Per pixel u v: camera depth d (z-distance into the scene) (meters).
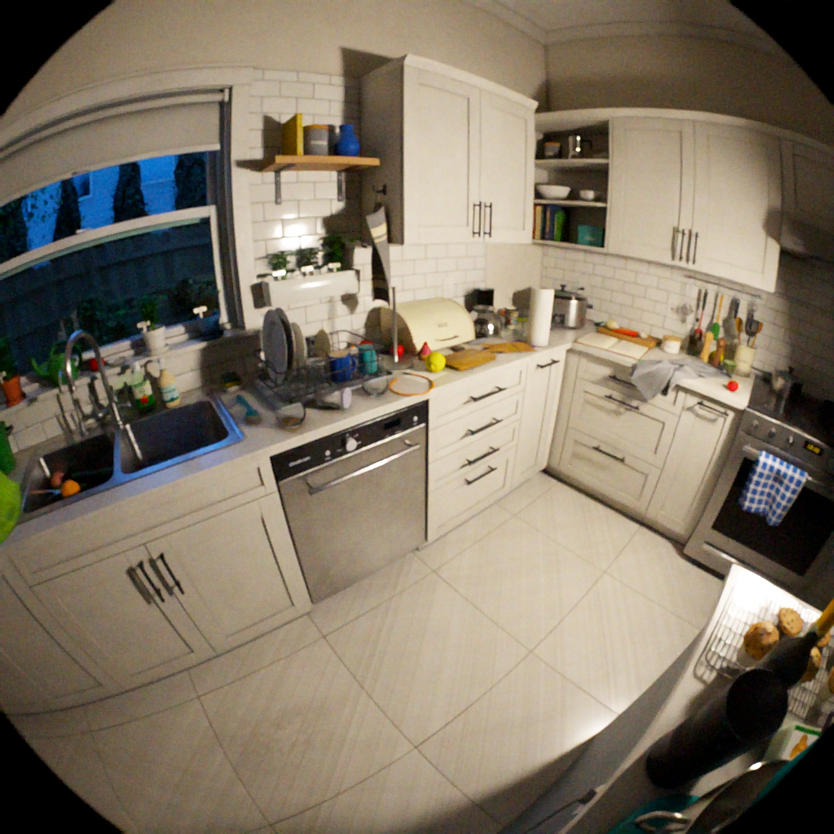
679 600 1.445
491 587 1.645
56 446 0.966
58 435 1.037
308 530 1.267
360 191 1.527
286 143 1.185
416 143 1.263
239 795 0.729
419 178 1.347
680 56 1.168
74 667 0.745
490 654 1.334
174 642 1.026
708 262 1.446
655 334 2.082
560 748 0.940
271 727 1.010
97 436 1.052
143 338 1.182
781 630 0.403
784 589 1.148
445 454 1.596
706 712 0.244
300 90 1.152
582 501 2.164
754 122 0.912
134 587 0.882
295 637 1.385
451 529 1.975
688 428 1.553
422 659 1.323
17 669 0.538
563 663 1.265
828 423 1.106
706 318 1.788
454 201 1.497
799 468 1.081
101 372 1.034
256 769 0.843
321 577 1.390
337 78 1.213
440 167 1.384
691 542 1.604
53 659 0.680
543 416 2.057
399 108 1.178
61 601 0.706
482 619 1.490
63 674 0.708
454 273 2.064
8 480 0.718
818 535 1.134
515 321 2.100
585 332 2.114
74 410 1.064
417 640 1.403
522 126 1.561
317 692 1.169
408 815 0.749
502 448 1.879
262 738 0.963
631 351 1.778
